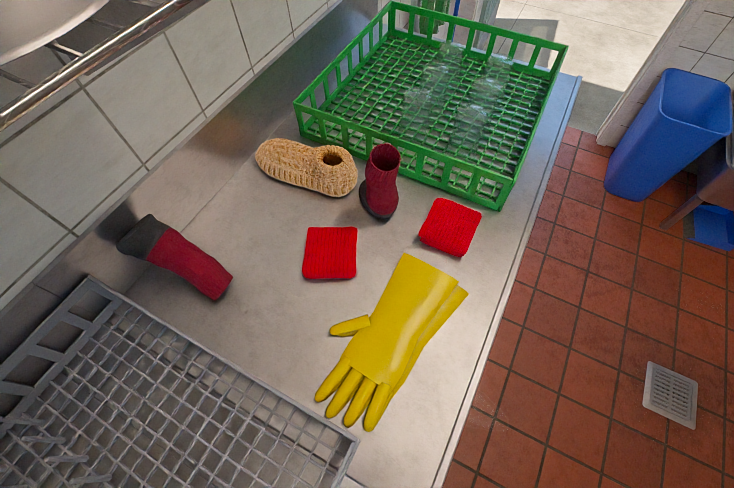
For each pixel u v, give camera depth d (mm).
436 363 587
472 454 1285
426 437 532
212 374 575
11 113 172
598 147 2064
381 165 665
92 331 610
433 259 687
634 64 2477
